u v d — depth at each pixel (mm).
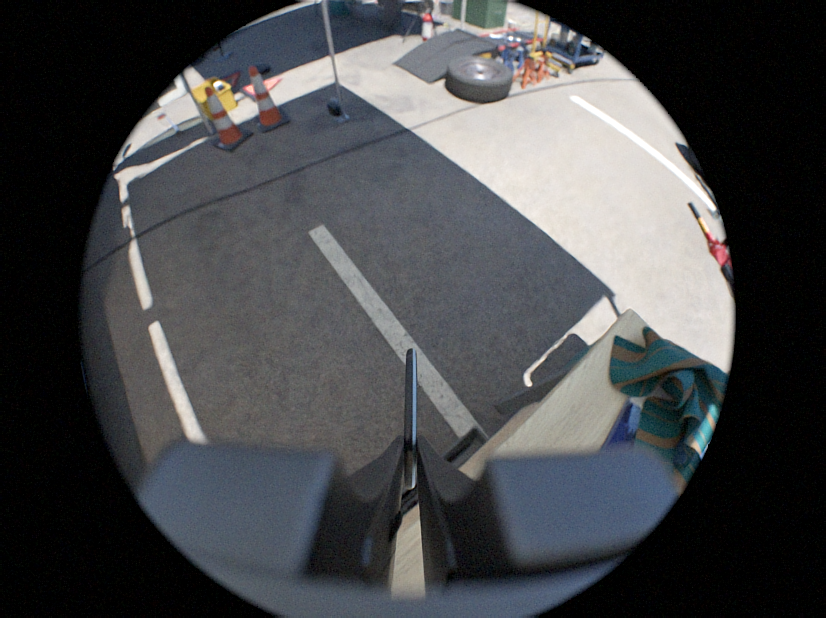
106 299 1512
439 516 53
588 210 1739
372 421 1230
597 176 1883
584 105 2311
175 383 1300
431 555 66
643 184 1865
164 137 2236
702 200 1835
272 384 1301
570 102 2321
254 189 1851
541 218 1706
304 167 1930
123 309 1479
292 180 1875
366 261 1583
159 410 1242
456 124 2125
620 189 1832
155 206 1831
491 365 1328
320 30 3190
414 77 2474
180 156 2072
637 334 476
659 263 1568
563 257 1583
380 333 1402
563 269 1548
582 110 2269
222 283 1538
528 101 2298
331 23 3316
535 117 2186
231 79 2652
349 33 3071
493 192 1800
